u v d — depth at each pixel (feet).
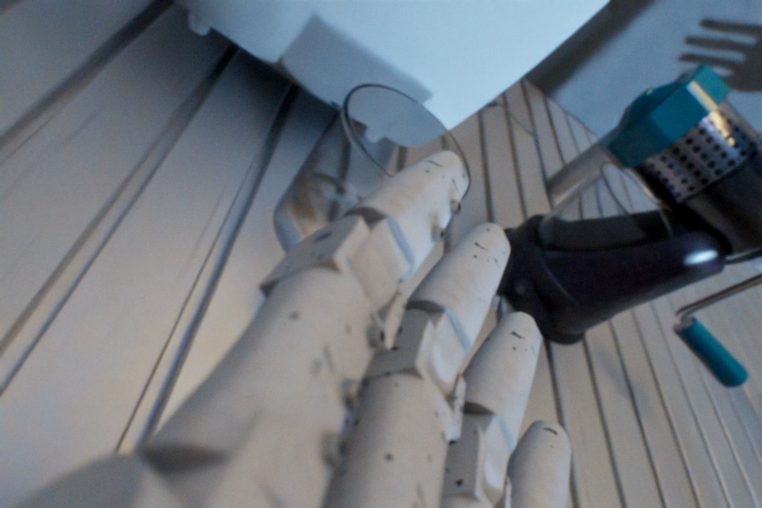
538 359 1.147
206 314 0.710
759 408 1.816
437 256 1.139
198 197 0.821
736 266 2.893
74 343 0.587
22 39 0.788
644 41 2.249
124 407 0.580
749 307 2.543
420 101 0.958
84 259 0.688
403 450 0.165
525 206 1.599
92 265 0.652
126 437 0.597
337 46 0.882
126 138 0.801
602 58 2.330
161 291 0.689
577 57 2.345
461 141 1.578
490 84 0.889
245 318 0.745
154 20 1.069
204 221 0.801
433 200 0.240
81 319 0.606
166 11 1.056
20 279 0.591
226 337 0.709
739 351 2.049
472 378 0.272
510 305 1.206
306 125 1.121
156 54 0.956
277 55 0.947
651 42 2.252
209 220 0.808
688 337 1.169
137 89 0.875
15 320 0.564
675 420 1.378
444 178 0.255
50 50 0.809
